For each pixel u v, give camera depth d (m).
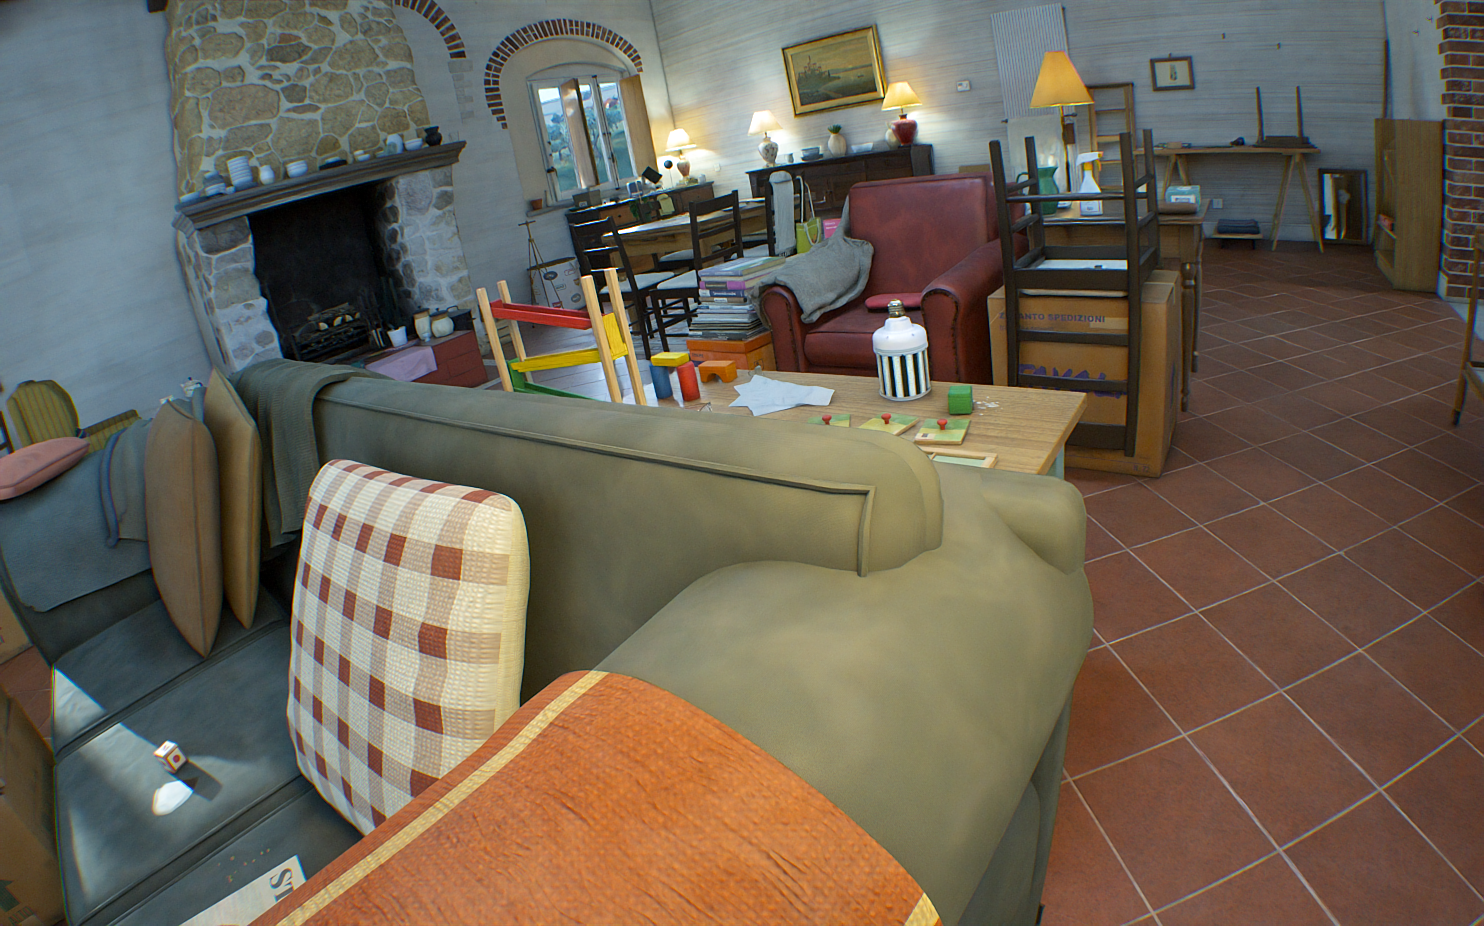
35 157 3.343
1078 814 1.016
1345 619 1.205
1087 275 1.819
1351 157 4.135
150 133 4.011
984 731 0.368
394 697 0.571
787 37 6.886
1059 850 0.963
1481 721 0.833
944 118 6.278
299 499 1.098
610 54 7.538
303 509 1.015
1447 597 1.133
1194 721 1.116
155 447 1.119
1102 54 5.110
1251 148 4.169
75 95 3.476
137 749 0.845
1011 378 2.061
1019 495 0.491
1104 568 1.616
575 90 6.938
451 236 5.220
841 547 0.437
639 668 0.397
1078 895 0.879
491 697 0.571
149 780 0.779
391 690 0.573
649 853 0.271
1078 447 2.073
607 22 7.286
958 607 0.415
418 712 0.559
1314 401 2.152
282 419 1.104
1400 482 1.569
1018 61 5.520
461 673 0.559
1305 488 1.690
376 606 0.598
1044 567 0.466
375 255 5.364
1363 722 0.962
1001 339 2.101
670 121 8.258
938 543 0.453
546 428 0.637
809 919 0.259
